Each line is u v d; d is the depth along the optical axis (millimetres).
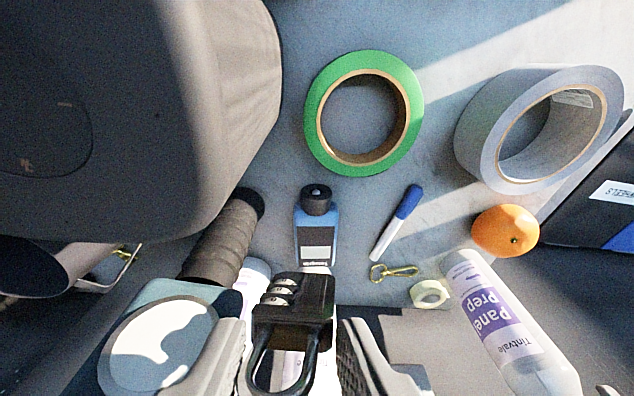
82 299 316
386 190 252
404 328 372
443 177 247
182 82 51
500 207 257
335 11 160
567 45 181
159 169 63
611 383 361
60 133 56
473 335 386
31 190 64
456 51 179
